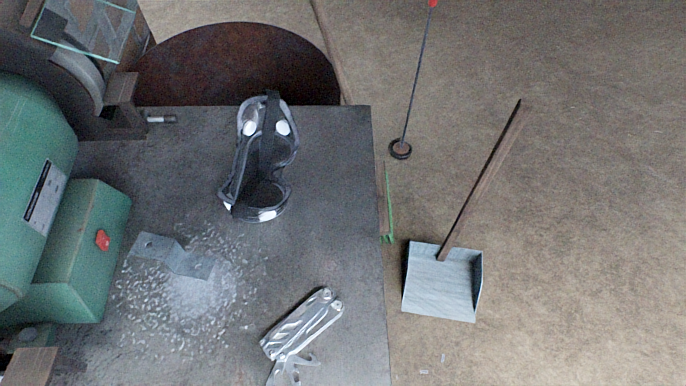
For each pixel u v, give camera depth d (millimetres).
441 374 1312
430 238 1537
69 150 458
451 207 1600
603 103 1855
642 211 1593
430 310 1406
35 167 409
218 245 556
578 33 2077
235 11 2157
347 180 607
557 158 1711
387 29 2091
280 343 480
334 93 1184
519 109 822
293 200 590
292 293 524
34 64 449
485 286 1449
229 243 558
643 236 1543
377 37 2063
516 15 2144
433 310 1406
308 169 616
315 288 527
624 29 2085
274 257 548
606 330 1378
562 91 1890
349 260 546
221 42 1254
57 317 489
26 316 486
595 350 1348
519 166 1692
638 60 1982
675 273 1475
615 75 1938
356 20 2124
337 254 550
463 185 1649
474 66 1966
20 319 490
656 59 1981
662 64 1965
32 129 415
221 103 1450
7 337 500
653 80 1919
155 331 502
